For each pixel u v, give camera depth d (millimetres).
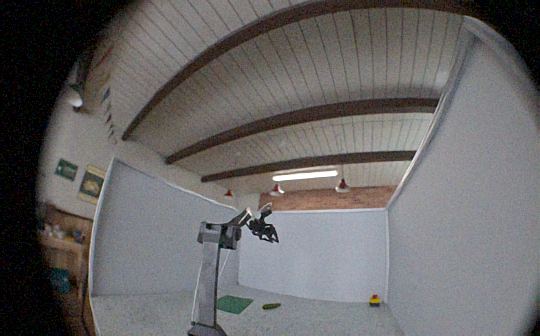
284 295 1242
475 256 199
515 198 108
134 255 608
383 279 1057
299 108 1866
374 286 1064
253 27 788
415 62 997
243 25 843
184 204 990
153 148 2562
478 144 182
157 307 539
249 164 3366
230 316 700
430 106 1310
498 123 120
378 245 1143
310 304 1046
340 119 1996
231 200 5155
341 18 779
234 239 393
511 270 103
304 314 853
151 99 1286
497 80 90
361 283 1103
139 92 1247
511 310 80
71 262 904
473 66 126
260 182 4314
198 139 2450
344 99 1660
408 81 1231
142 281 623
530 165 76
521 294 72
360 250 1178
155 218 770
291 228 1412
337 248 1241
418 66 1025
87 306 732
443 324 254
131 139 2072
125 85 1055
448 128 275
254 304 948
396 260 857
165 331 387
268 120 1990
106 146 1589
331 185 4243
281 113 1950
